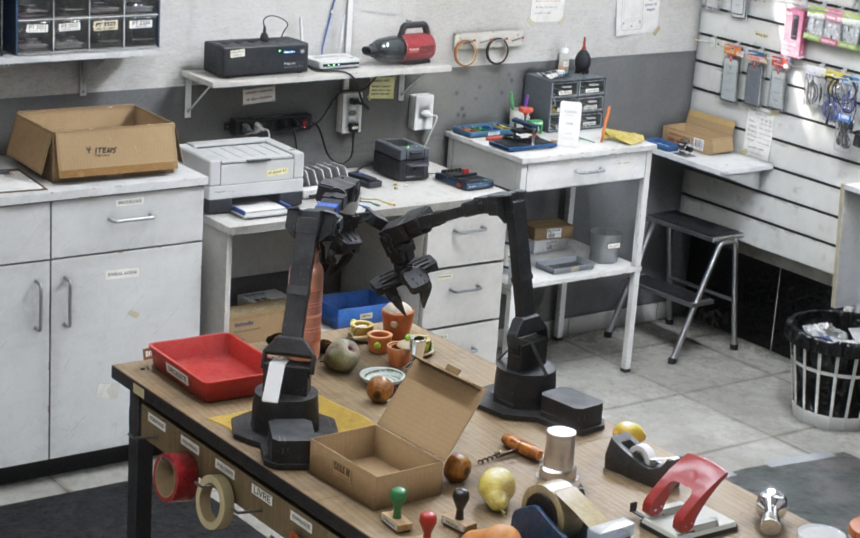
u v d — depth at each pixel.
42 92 5.787
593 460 3.735
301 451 3.592
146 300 5.683
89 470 5.793
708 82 7.290
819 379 6.474
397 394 3.665
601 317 7.409
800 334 6.467
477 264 6.345
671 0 7.176
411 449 3.577
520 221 3.926
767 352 7.283
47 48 5.615
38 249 5.429
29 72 5.745
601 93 6.891
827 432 6.505
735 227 7.267
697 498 3.378
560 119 6.583
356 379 4.088
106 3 5.713
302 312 3.744
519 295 3.938
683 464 3.451
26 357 5.502
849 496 5.977
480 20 6.679
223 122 6.187
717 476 3.396
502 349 6.607
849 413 6.510
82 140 5.486
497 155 6.503
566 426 3.871
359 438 3.645
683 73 7.316
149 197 5.593
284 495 3.614
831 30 6.725
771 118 7.046
